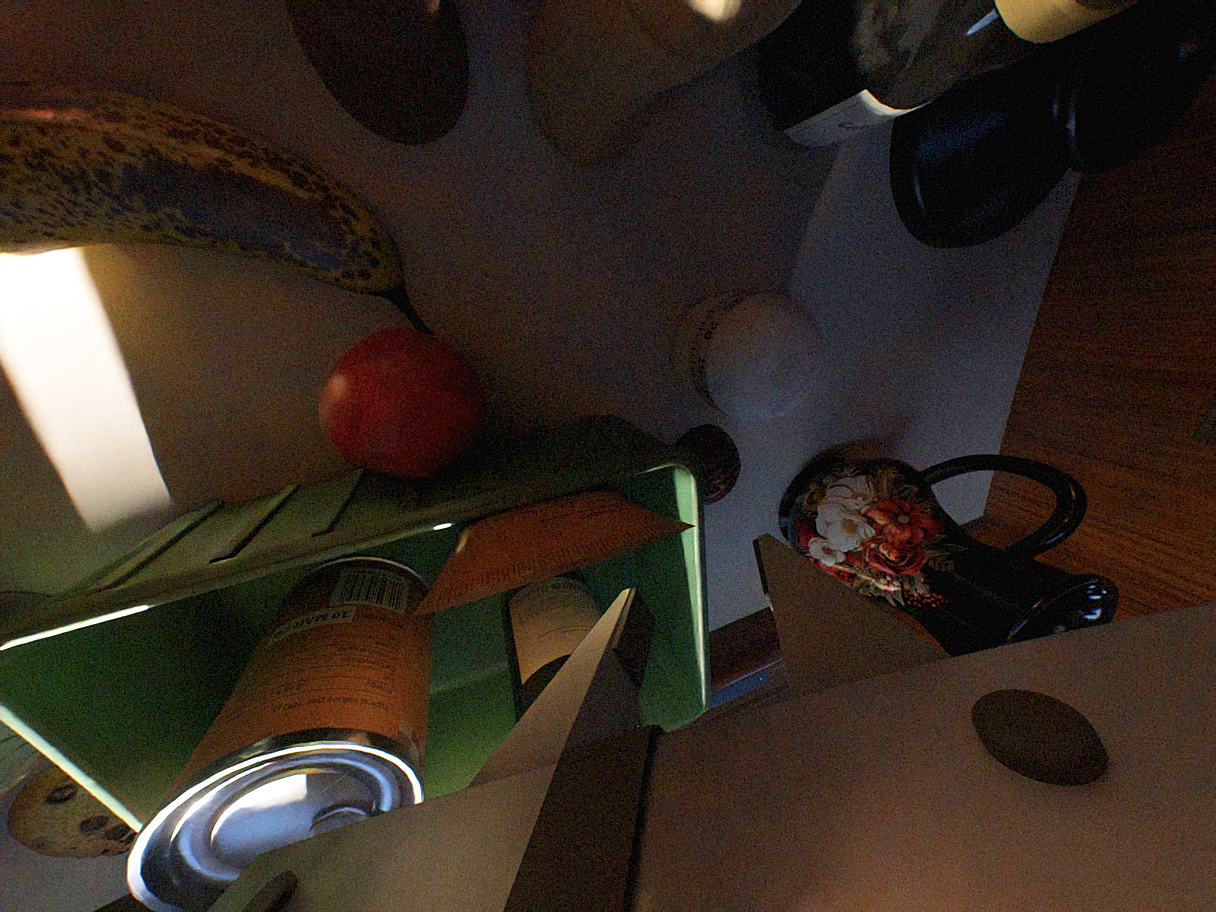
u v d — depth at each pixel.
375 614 0.198
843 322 0.280
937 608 0.226
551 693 0.109
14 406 0.174
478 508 0.159
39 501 0.186
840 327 0.281
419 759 0.167
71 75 0.149
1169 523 0.308
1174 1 0.184
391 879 0.051
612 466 0.171
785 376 0.204
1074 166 0.214
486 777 0.090
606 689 0.109
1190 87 0.203
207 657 0.199
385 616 0.200
